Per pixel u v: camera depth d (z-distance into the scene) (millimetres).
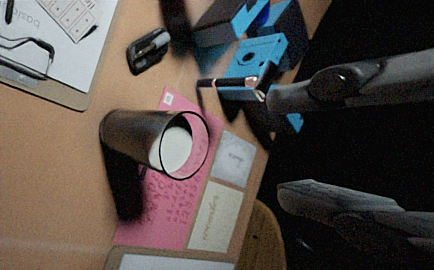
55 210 318
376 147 2068
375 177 2029
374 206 107
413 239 94
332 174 2149
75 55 299
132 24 342
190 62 409
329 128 2049
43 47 279
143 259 402
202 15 396
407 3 1175
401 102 89
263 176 2097
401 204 1954
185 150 280
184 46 397
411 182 1960
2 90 268
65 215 326
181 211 443
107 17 315
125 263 383
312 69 1377
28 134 288
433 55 89
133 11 340
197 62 417
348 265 2009
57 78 291
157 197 408
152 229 411
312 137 2288
